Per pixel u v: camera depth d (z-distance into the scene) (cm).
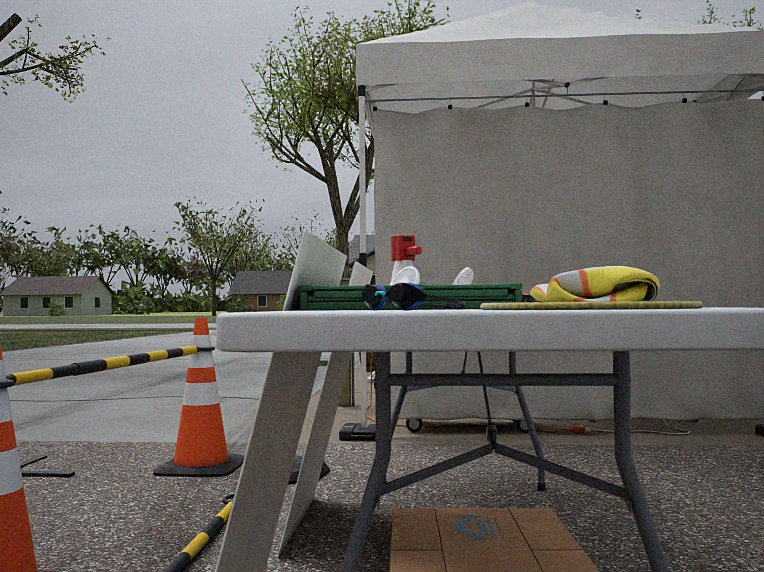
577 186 380.6
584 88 563.2
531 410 381.0
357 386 622.4
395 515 218.8
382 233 387.7
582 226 377.6
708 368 372.8
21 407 502.0
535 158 384.4
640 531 114.6
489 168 387.1
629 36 375.0
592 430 385.3
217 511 242.2
